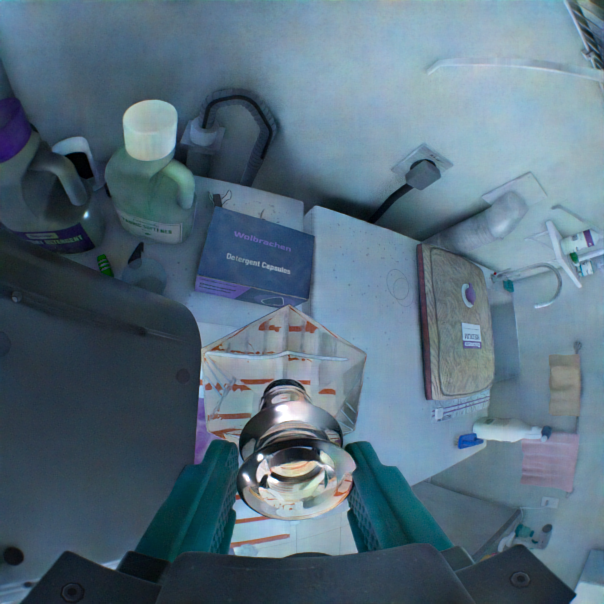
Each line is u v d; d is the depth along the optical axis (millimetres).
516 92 304
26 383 109
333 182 654
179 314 266
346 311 534
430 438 586
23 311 113
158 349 222
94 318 168
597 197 505
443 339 593
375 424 514
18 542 59
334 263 544
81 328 155
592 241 594
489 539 846
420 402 589
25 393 107
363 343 539
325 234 549
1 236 105
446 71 308
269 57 309
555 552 678
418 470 549
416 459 551
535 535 850
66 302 147
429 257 640
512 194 585
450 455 614
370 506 64
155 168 233
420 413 583
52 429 121
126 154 217
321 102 407
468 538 911
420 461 557
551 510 840
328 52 302
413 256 679
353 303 547
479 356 665
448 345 597
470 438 628
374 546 60
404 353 591
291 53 304
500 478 1219
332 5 218
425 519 55
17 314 108
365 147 523
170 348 235
